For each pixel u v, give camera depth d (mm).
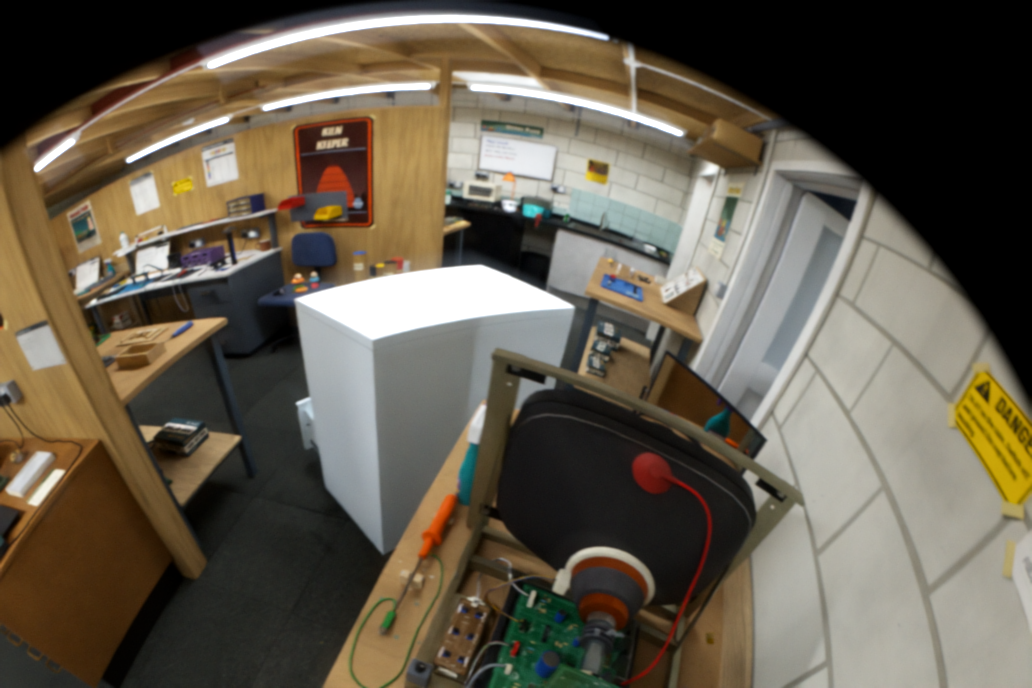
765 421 768
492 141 1638
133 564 1429
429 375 1125
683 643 841
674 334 1876
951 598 212
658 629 849
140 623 1624
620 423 514
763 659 682
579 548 586
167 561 1619
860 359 321
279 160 1167
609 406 526
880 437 327
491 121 1373
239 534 1880
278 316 2438
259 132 891
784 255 568
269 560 1829
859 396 361
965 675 185
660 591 594
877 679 355
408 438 1330
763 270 719
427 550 861
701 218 1404
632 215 1994
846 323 321
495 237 2545
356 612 1747
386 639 825
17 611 962
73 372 730
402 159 1155
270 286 2144
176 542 1561
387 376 1054
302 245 1844
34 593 1010
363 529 1869
